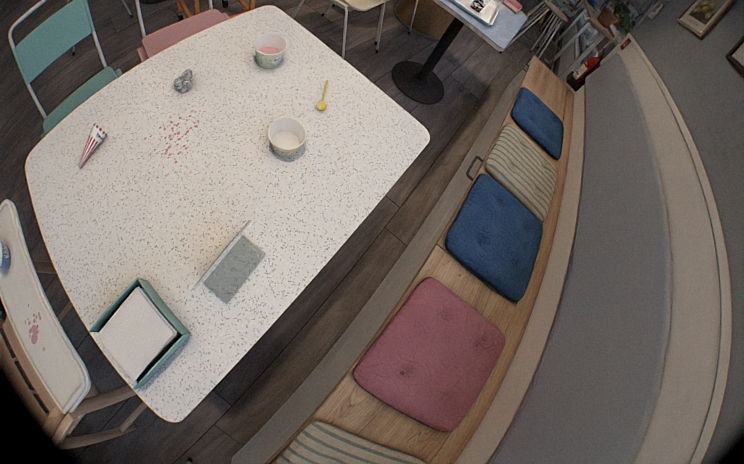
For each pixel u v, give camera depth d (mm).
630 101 1130
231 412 608
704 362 185
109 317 207
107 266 255
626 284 546
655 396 232
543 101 1681
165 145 403
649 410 209
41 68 351
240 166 451
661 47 1128
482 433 514
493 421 533
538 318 788
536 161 1229
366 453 407
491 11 1342
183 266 327
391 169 577
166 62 478
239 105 510
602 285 624
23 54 249
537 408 449
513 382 626
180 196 377
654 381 258
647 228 607
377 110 646
